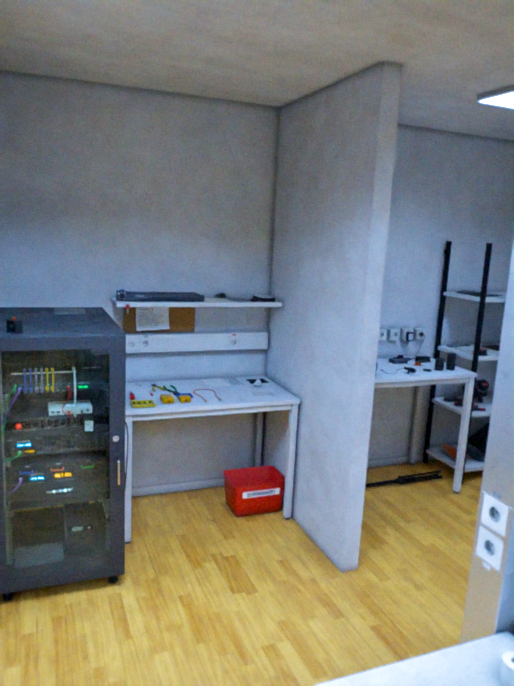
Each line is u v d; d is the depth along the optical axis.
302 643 2.538
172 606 2.746
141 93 3.396
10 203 3.250
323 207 3.202
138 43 2.547
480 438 4.654
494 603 1.401
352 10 2.053
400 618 2.738
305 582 2.992
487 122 3.831
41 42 2.589
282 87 3.205
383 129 2.691
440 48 2.408
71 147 3.312
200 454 3.982
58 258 3.401
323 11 2.077
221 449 4.034
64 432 2.748
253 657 2.439
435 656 1.310
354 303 2.920
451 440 4.806
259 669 2.372
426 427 4.649
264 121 3.702
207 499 3.866
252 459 4.140
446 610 2.813
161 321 3.689
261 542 3.361
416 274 4.359
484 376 4.806
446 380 3.916
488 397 4.700
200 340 3.760
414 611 2.795
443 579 3.074
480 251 4.543
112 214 3.467
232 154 3.666
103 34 2.445
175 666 2.365
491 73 2.720
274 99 3.505
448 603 2.869
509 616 1.409
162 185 3.543
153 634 2.547
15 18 2.291
